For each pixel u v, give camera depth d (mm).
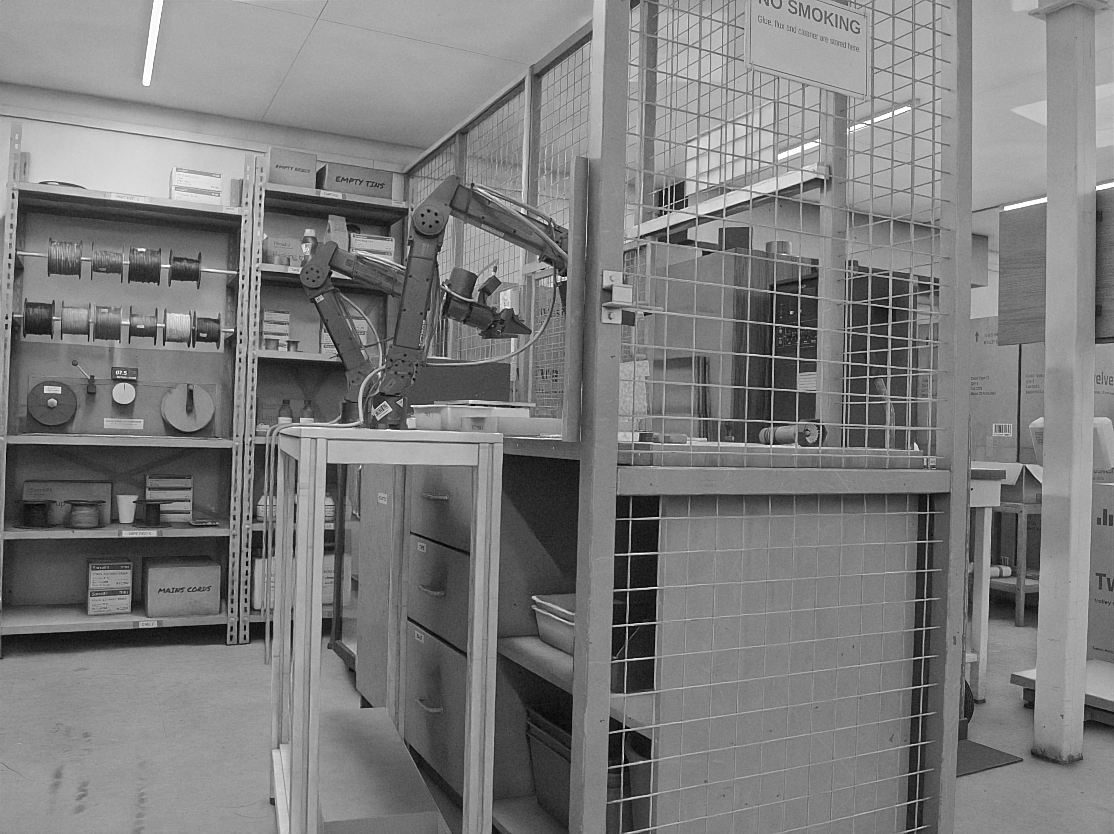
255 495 4211
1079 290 2605
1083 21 2628
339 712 2107
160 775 2313
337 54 3416
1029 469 4666
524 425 2080
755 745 1456
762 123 2100
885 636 1585
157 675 3237
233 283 4047
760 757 1407
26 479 3784
